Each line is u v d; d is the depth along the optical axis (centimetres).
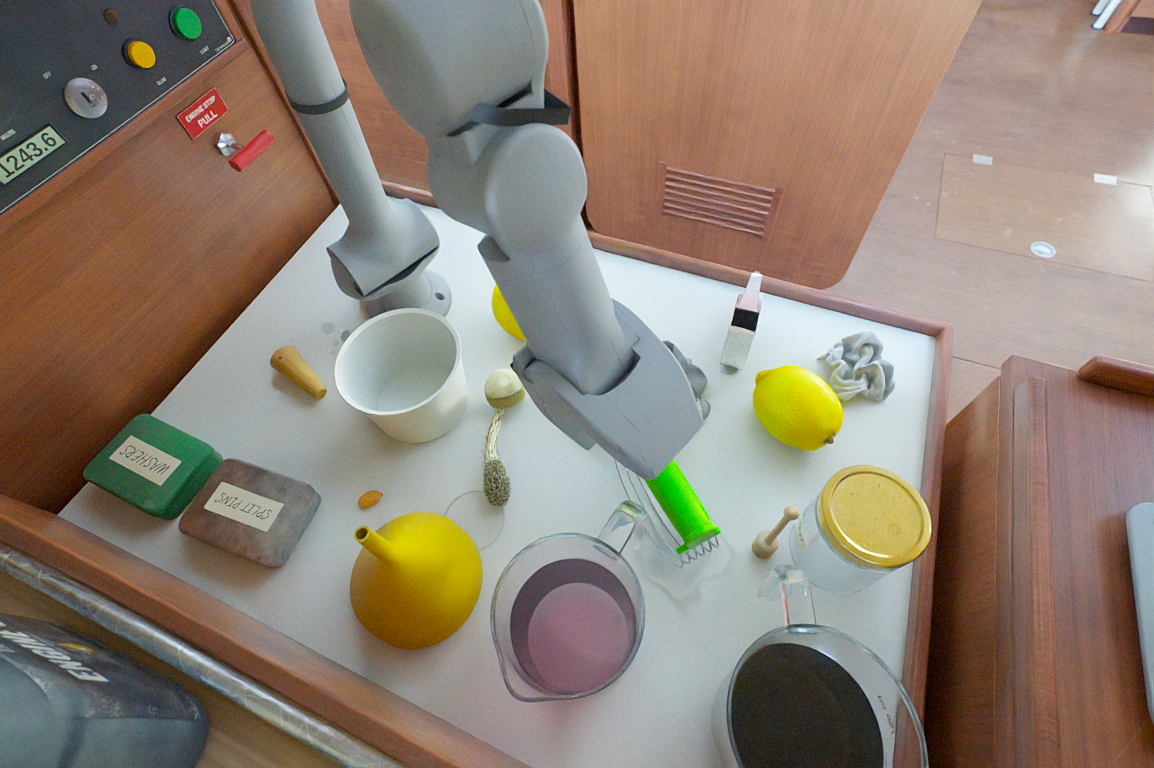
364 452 62.2
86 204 57.3
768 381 57.1
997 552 45.5
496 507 57.8
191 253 69.1
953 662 46.9
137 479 58.6
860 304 66.7
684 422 41.4
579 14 135.5
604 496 57.7
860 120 129.3
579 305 35.4
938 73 115.9
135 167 60.5
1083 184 196.2
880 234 189.9
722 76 133.8
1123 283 172.3
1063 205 191.5
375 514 58.2
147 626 29.4
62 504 63.8
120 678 33.1
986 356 161.5
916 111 123.2
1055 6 258.3
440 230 80.8
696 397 60.3
